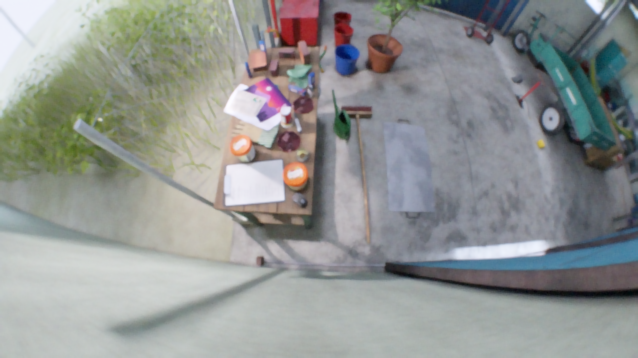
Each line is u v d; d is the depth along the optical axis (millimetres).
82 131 390
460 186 1908
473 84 2296
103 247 1058
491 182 1913
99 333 167
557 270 292
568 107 1547
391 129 2078
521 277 408
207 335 277
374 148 2027
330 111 2150
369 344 292
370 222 1835
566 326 159
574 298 243
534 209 1809
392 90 2229
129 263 764
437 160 1987
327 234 1815
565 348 113
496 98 2243
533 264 473
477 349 211
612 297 137
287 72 1256
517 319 270
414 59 2390
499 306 382
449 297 581
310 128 1167
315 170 1974
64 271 326
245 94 1239
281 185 1074
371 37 2094
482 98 2231
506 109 2196
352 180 1942
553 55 1572
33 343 69
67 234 1118
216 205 1056
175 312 345
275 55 1342
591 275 192
